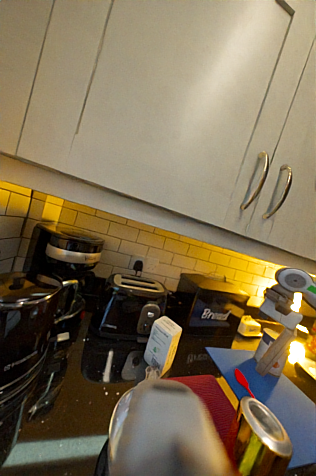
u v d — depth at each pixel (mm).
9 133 249
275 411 364
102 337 440
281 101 367
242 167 366
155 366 341
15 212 411
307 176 430
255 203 390
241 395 380
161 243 713
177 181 331
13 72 240
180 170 336
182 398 79
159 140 316
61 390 284
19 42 237
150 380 203
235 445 206
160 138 316
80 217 611
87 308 555
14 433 217
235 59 332
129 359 393
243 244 425
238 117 353
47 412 249
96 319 438
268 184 392
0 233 382
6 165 271
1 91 240
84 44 257
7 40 233
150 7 280
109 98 284
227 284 640
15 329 230
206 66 319
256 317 920
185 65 309
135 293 445
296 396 427
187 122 326
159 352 377
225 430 293
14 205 400
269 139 373
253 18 330
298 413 376
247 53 337
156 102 305
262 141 369
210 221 365
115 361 376
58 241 376
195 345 524
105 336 431
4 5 227
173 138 323
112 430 242
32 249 432
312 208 452
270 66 355
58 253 375
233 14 318
